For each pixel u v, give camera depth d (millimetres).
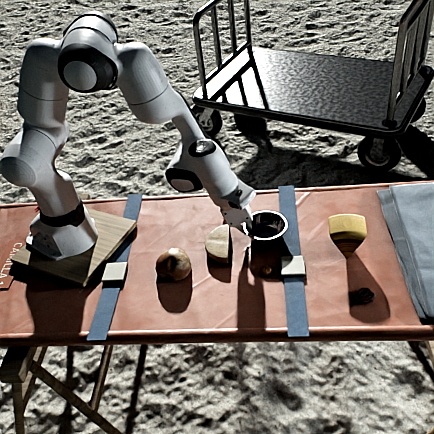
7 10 5026
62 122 1248
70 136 3093
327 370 1721
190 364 1802
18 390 1414
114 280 1408
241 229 1459
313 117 2372
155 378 1777
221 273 1394
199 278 1390
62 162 2887
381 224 1460
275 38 3797
